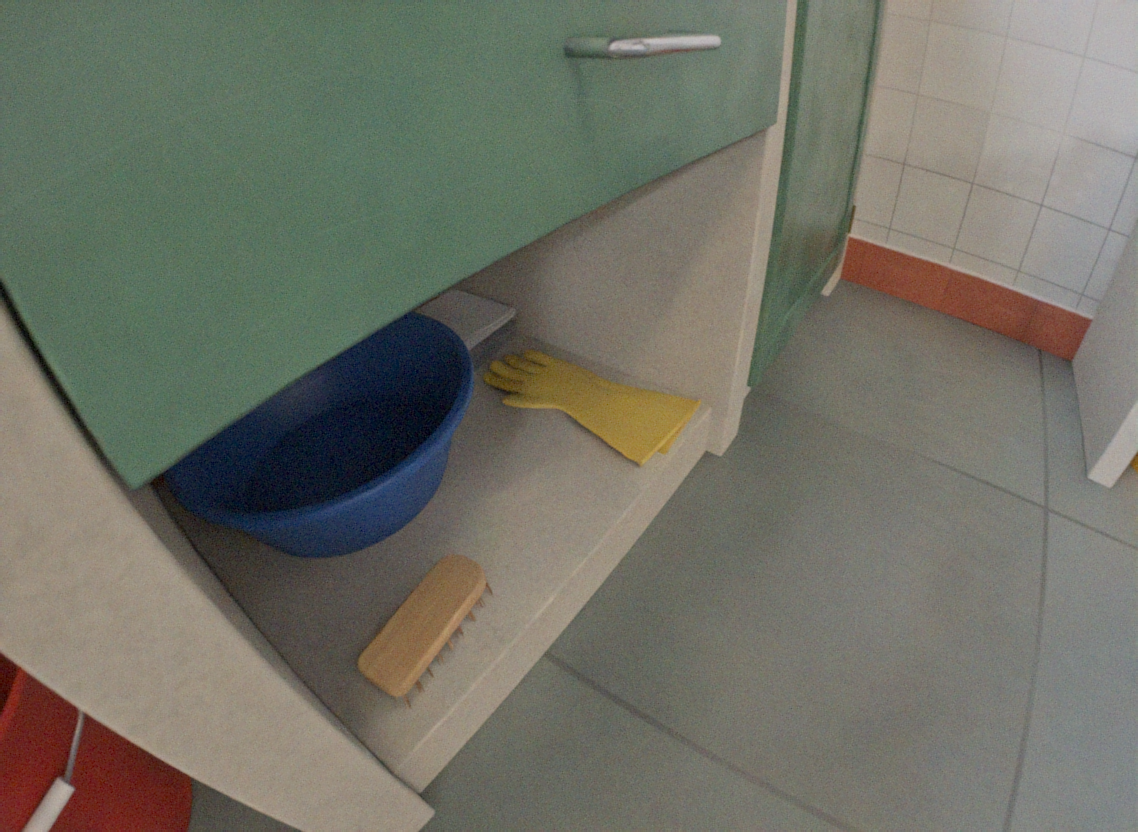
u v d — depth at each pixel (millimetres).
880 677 522
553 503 632
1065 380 906
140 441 141
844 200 941
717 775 463
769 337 740
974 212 957
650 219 649
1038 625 535
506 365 822
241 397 167
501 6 189
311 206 164
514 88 214
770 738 487
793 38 477
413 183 194
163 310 135
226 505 575
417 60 172
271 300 165
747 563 654
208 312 148
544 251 783
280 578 553
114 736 334
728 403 732
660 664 560
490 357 849
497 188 231
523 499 638
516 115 222
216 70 120
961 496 706
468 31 183
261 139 140
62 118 93
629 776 469
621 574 652
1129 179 718
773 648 564
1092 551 602
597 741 498
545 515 619
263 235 154
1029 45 719
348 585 549
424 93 181
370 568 566
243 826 413
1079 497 679
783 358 980
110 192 111
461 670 477
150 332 134
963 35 784
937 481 732
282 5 126
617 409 731
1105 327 799
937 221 1018
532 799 454
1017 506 681
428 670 465
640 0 255
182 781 419
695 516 715
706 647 572
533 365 812
